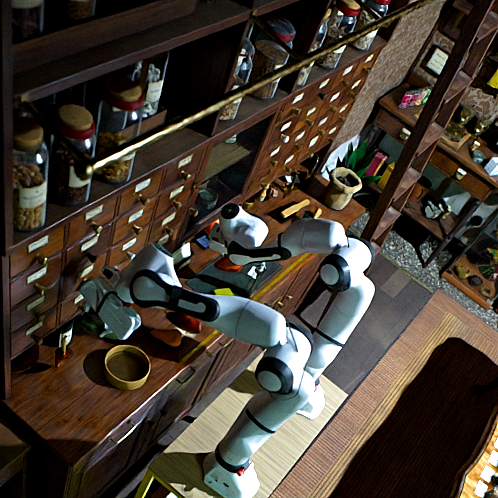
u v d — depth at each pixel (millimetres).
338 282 1782
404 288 4189
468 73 2678
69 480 2003
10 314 1542
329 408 2372
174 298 1474
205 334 2250
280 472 2152
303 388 1551
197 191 1960
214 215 2240
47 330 1777
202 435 2138
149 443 2790
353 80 2457
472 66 2652
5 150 1095
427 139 2776
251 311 1465
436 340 3993
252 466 2069
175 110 1762
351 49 2298
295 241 1866
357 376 3623
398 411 3564
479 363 3998
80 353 2046
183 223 2053
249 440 1716
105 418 1944
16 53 1028
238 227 2032
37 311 1641
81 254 1624
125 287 1607
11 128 1069
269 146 2205
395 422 3512
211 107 1187
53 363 1995
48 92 1082
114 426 1939
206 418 2181
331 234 1786
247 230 2002
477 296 4303
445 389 3776
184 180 1826
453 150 3739
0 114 1033
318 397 2286
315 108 2319
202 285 2377
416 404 3636
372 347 3790
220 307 1470
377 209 2950
